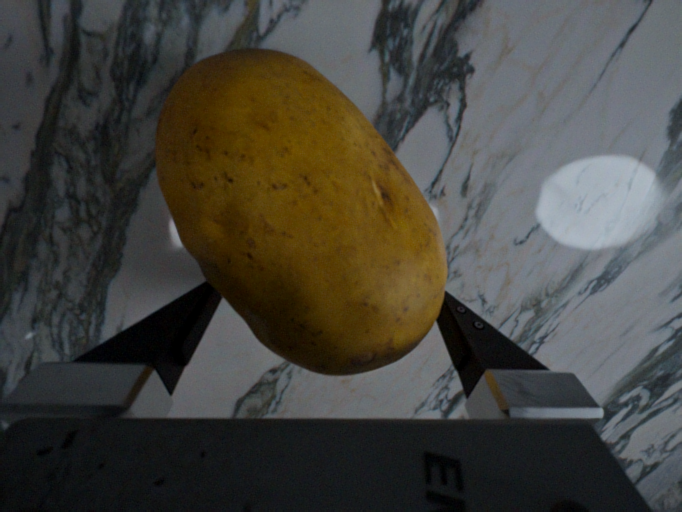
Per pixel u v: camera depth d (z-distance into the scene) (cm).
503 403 6.2
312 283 6.1
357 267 6.1
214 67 5.8
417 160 12.3
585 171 13.8
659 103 12.9
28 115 9.6
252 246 6.0
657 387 23.2
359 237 6.1
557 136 12.8
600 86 12.2
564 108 12.3
